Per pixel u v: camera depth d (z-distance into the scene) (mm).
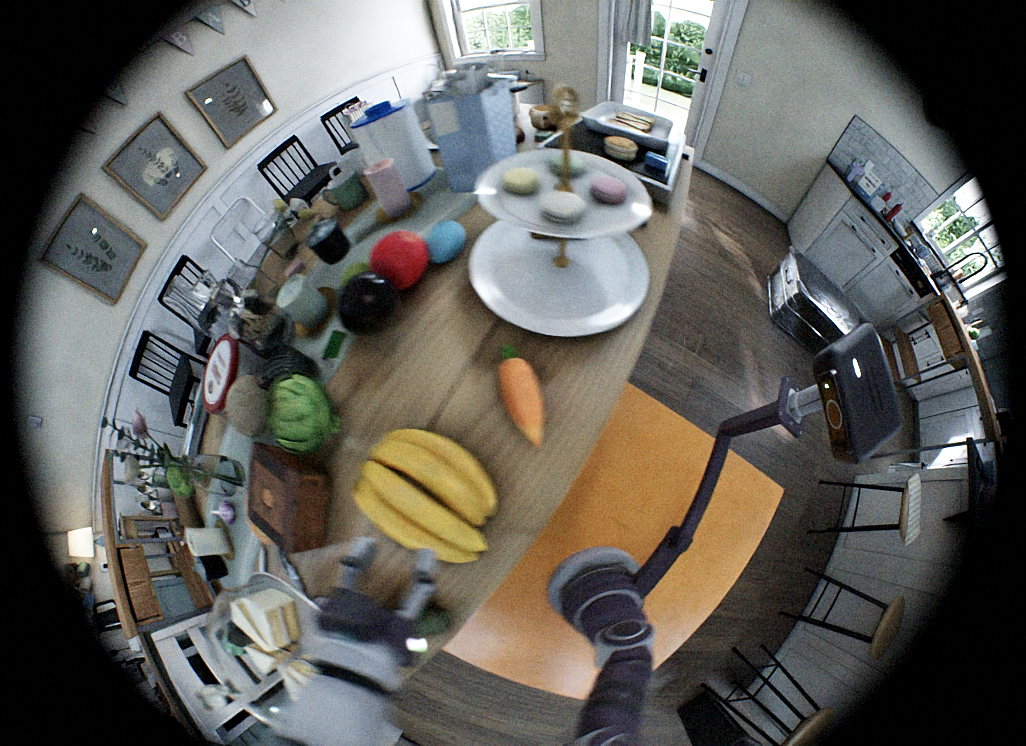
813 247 1020
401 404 388
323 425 296
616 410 525
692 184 1548
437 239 414
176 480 249
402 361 409
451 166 455
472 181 492
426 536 267
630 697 77
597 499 474
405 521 268
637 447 498
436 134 370
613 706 68
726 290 1223
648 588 301
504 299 417
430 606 285
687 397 1076
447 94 335
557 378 382
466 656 356
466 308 427
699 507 322
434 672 687
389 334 426
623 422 516
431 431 373
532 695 600
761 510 402
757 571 707
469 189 513
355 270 402
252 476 282
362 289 301
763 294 1199
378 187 427
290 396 269
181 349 1001
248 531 321
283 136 955
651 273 423
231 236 1112
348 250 502
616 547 437
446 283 446
